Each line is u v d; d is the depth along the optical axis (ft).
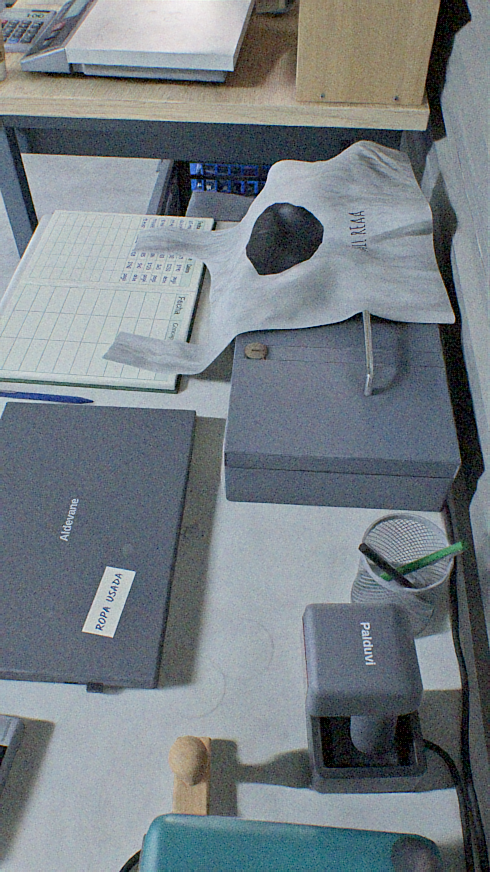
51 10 4.171
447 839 1.876
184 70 3.545
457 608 2.291
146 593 2.252
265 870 1.348
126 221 3.713
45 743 2.035
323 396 2.529
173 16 3.745
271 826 1.406
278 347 2.697
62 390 2.958
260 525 2.521
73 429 2.704
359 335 2.742
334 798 1.941
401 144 4.932
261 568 2.408
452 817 1.910
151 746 2.030
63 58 3.581
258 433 2.415
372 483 2.446
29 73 3.754
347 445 2.380
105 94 3.590
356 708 1.510
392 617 1.568
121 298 3.296
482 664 2.342
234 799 1.939
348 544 2.470
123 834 1.884
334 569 2.405
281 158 4.082
